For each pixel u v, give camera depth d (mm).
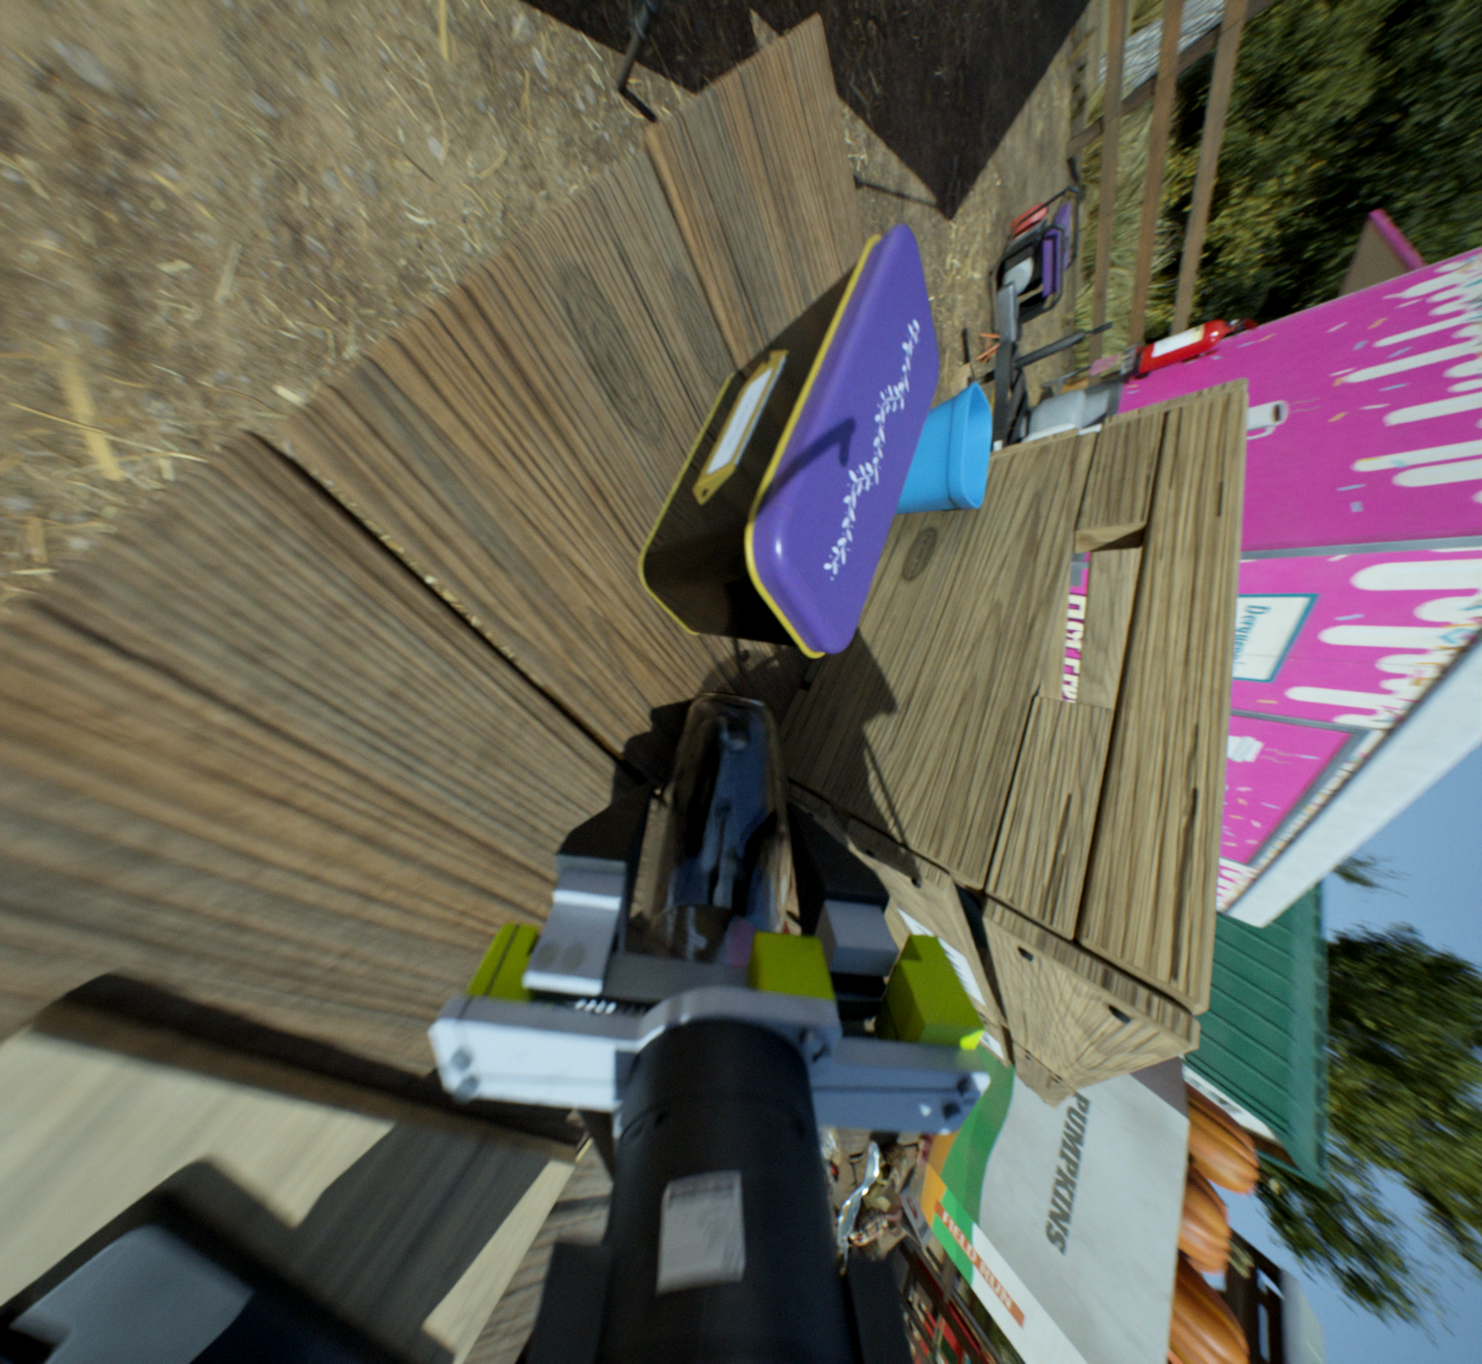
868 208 1633
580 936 100
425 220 698
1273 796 2120
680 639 212
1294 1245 13080
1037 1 2747
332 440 112
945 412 232
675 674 212
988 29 2234
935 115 1928
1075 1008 147
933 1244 7741
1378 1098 11861
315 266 615
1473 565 1199
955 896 169
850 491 119
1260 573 1556
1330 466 1511
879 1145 637
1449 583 1254
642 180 165
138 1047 97
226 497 100
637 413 178
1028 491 245
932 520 293
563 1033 84
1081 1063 225
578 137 851
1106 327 1853
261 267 578
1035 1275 791
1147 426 212
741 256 207
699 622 188
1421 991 13478
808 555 108
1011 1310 820
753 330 219
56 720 87
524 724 161
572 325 153
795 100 219
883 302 119
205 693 102
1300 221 5259
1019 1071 566
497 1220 170
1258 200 5081
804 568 108
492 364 137
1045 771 157
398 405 121
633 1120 73
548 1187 187
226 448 99
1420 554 1255
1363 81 4317
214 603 101
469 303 130
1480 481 1218
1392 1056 13234
